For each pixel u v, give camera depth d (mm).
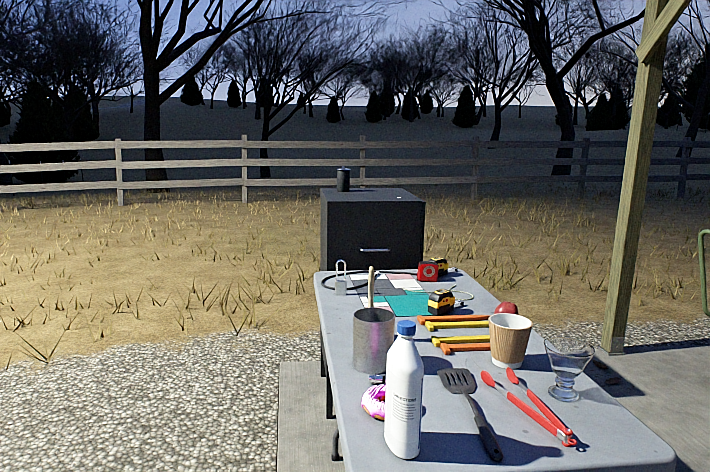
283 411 2366
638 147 2728
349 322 1507
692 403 2484
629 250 2858
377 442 946
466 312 1600
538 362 1272
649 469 906
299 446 2114
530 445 943
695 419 2349
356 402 1079
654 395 2552
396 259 2178
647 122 2702
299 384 2610
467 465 886
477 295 1759
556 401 1094
